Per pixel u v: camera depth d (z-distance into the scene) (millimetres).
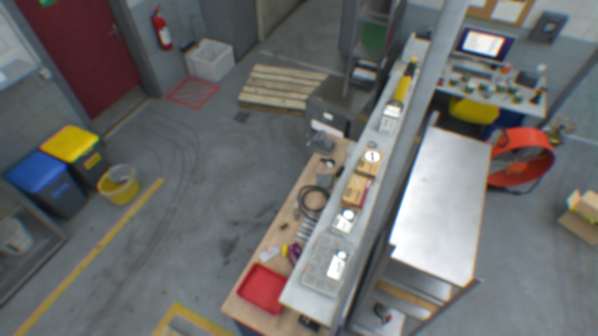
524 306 2883
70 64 3433
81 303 2860
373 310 2734
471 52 3717
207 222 3365
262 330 1930
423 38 3848
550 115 3999
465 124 4299
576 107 4531
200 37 4871
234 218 3397
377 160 1624
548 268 3099
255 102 4323
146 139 4075
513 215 3454
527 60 3692
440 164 1919
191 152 3950
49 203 3079
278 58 5184
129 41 3919
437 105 4527
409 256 1565
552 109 3939
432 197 1775
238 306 2012
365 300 2086
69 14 3254
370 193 1593
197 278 3006
